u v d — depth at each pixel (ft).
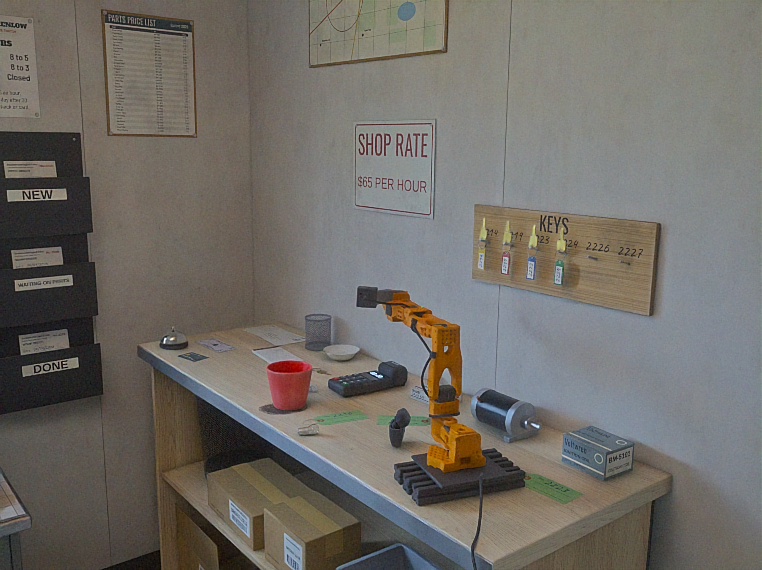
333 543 5.677
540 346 5.399
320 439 5.113
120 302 7.856
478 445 4.362
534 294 5.390
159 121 7.793
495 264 5.603
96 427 7.908
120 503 8.214
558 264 5.037
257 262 8.695
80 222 7.260
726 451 4.356
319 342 7.244
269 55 7.966
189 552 7.632
